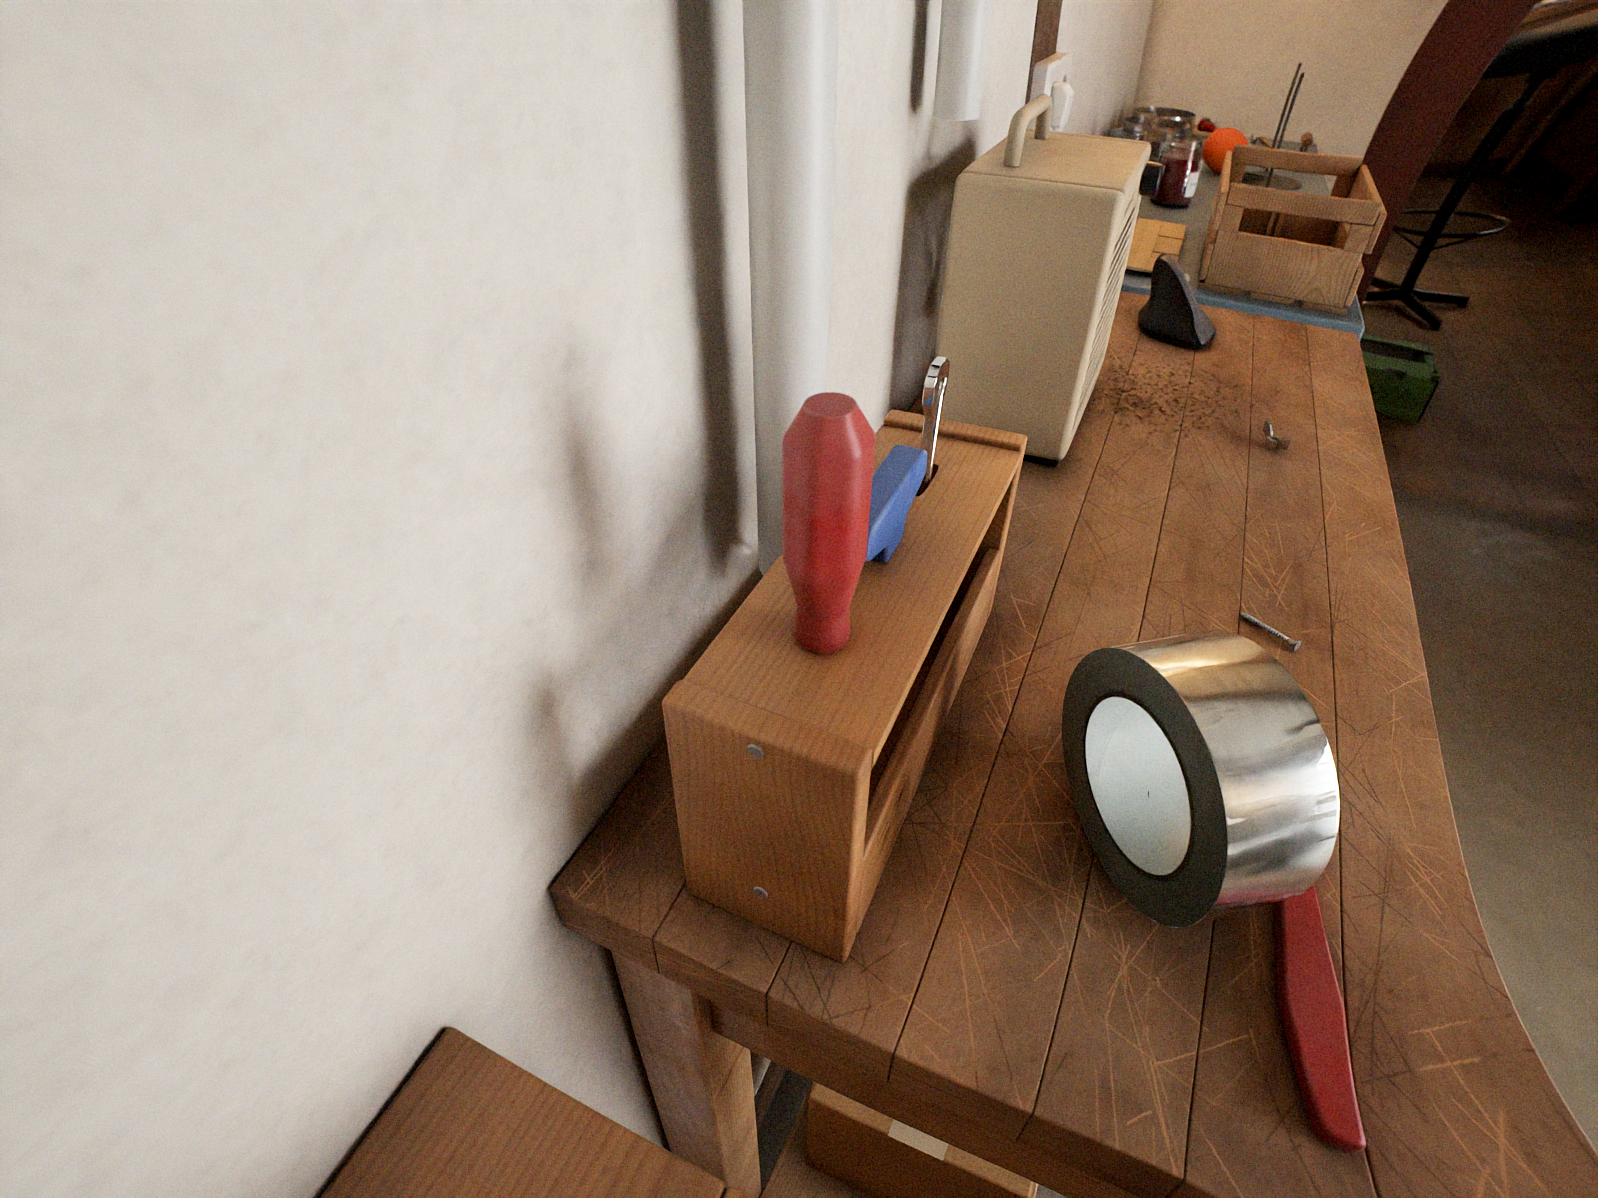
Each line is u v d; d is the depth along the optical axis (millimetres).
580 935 438
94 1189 219
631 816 420
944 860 399
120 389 168
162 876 206
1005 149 587
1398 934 361
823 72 303
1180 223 1252
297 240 196
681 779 330
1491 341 2982
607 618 376
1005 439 454
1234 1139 301
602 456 339
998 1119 326
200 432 188
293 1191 282
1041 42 867
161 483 182
